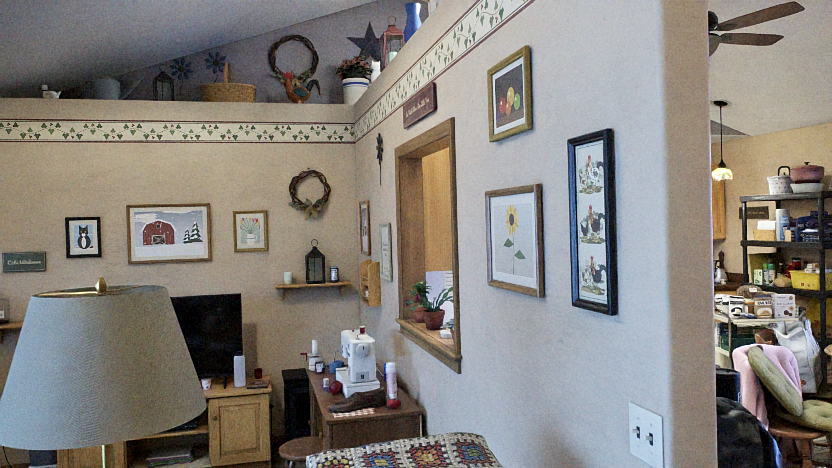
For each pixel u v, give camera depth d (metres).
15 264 4.325
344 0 5.251
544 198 1.787
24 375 1.182
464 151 2.436
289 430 4.538
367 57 5.220
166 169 4.580
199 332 4.390
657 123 1.285
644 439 1.352
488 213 2.159
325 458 1.491
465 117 2.413
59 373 1.165
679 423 1.285
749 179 6.628
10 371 1.225
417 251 3.507
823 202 5.276
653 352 1.320
